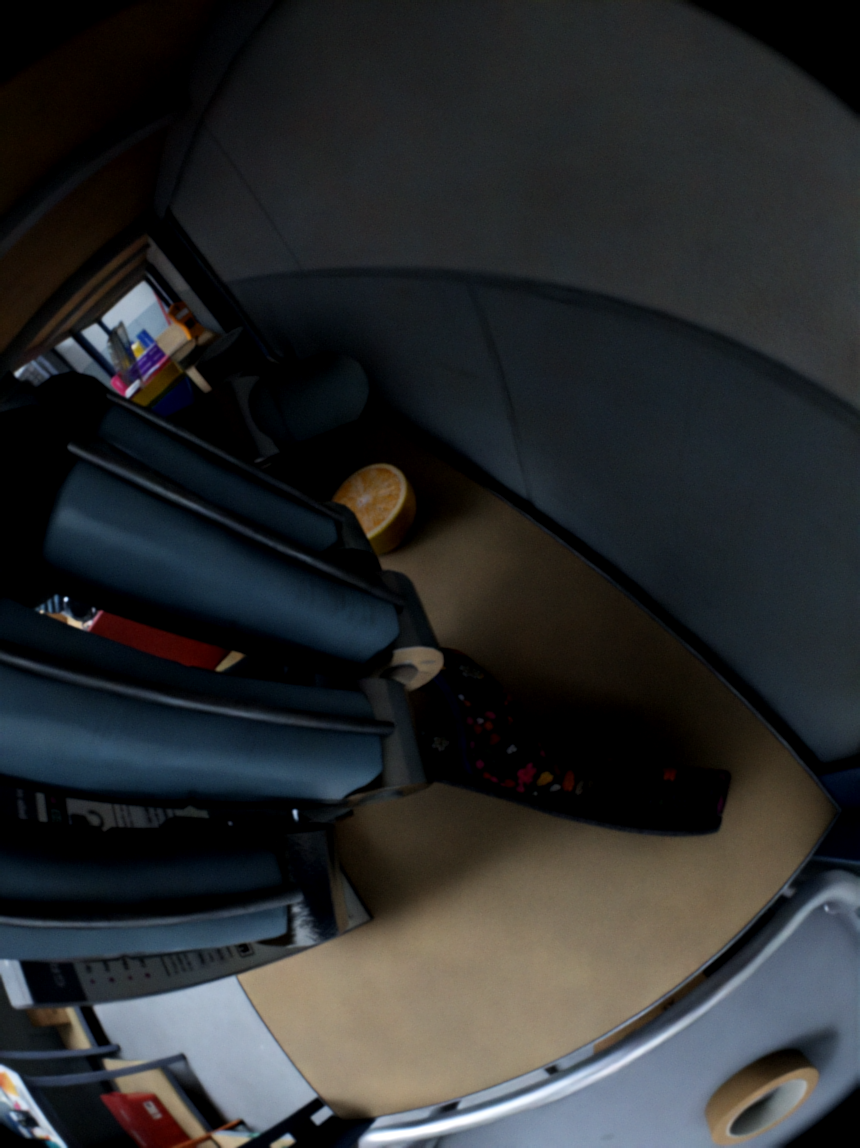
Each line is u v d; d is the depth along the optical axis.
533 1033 0.135
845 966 0.086
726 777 0.133
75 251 0.278
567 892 0.176
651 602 0.249
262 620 0.052
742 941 0.329
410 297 0.210
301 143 0.126
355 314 0.288
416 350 0.264
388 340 0.285
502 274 0.140
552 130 0.060
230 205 0.250
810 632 0.123
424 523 0.328
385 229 0.165
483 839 0.208
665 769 0.140
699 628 0.213
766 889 0.126
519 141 0.071
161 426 0.053
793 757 0.153
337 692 0.054
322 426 0.079
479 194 0.106
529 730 0.155
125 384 0.760
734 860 0.144
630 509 0.201
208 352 0.549
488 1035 0.142
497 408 0.242
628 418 0.152
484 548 0.296
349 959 0.194
